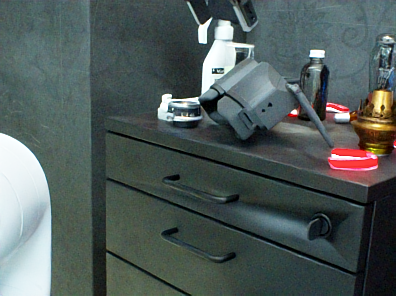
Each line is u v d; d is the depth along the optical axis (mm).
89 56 929
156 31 1019
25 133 1136
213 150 695
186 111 788
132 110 1018
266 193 644
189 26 1075
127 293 888
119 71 978
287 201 623
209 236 726
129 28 974
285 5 1115
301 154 666
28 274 407
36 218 384
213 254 726
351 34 1021
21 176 367
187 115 789
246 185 664
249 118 684
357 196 557
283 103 689
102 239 1033
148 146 789
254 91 690
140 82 1018
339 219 577
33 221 379
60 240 1101
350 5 1013
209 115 840
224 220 701
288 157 648
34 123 1102
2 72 1167
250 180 658
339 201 574
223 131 784
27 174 376
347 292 584
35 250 407
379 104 661
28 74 1087
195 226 743
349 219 568
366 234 570
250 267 681
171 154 755
